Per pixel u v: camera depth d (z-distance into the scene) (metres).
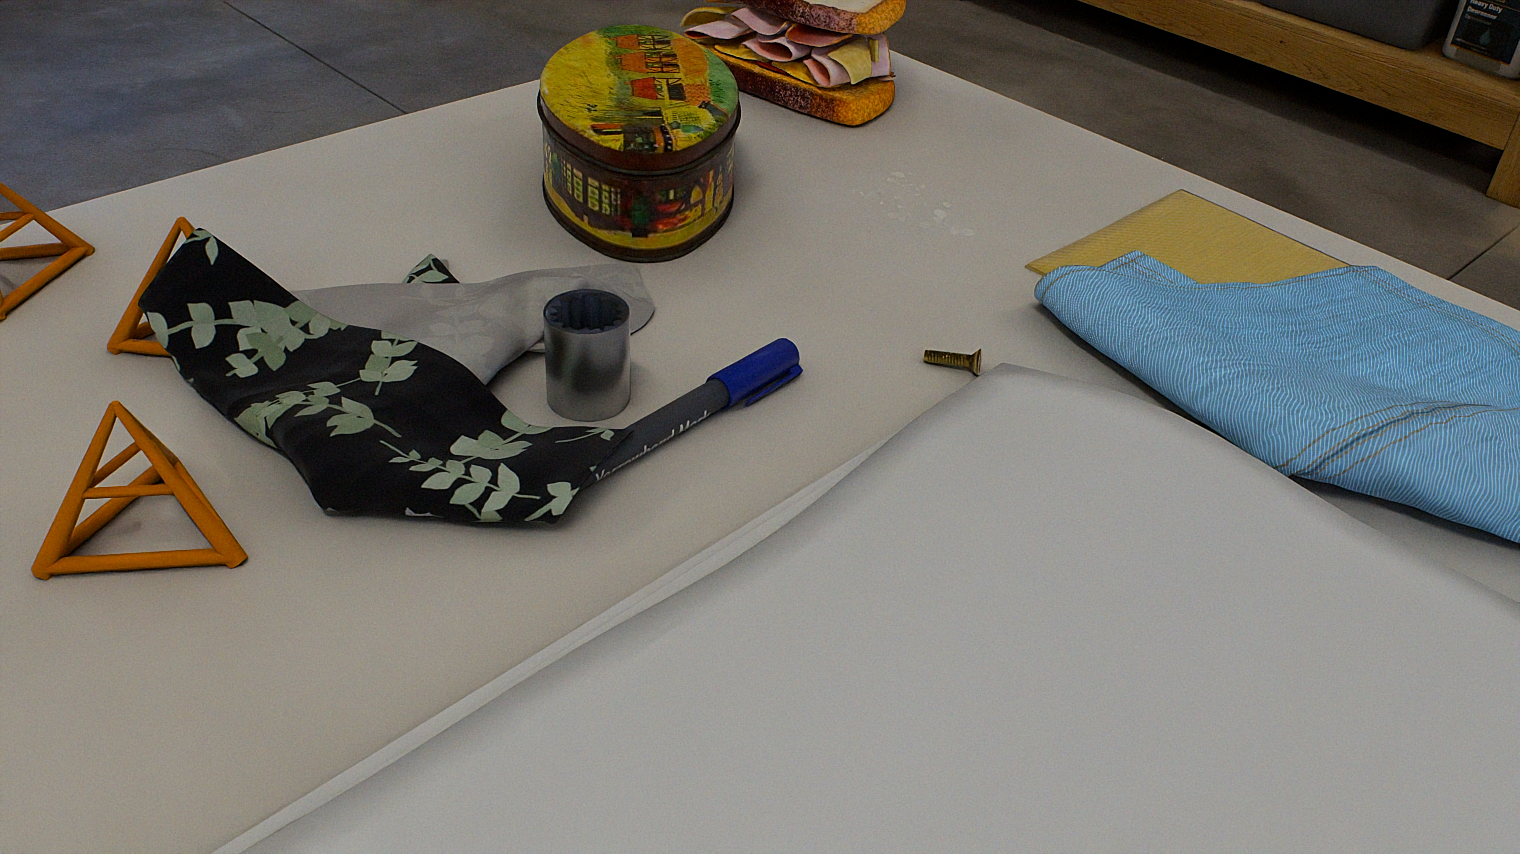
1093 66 3.008
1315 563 0.437
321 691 0.393
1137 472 0.458
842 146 0.745
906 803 0.346
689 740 0.357
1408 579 0.432
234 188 0.657
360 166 0.685
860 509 0.446
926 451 0.475
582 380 0.501
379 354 0.514
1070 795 0.353
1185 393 0.529
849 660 0.382
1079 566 0.418
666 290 0.600
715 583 0.417
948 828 0.341
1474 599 0.424
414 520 0.459
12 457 0.473
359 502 0.450
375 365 0.509
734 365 0.526
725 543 0.441
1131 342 0.551
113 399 0.505
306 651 0.406
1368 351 0.574
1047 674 0.383
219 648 0.404
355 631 0.414
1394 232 2.397
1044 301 0.593
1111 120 2.745
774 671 0.379
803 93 0.771
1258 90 2.957
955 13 3.254
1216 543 0.437
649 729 0.361
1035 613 0.400
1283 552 0.439
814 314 0.591
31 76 2.591
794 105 0.777
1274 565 0.434
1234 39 2.829
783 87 0.778
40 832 0.345
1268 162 2.621
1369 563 0.439
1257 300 0.614
